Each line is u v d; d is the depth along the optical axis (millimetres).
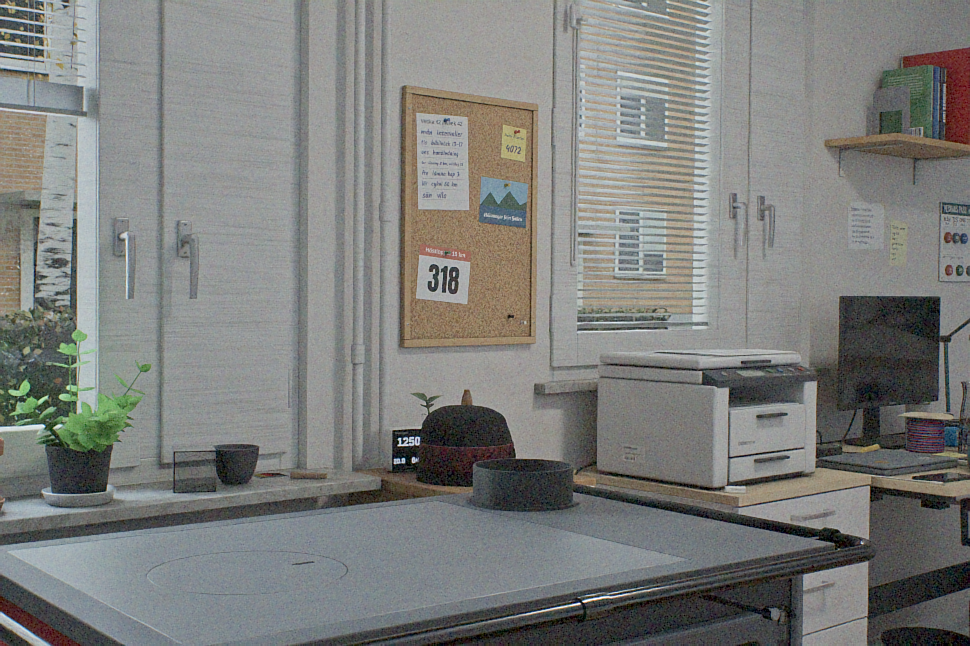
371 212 2725
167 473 2453
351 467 2707
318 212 2634
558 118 3116
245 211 2538
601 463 3033
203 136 2472
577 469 3074
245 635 1157
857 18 3950
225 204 2508
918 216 4222
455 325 2874
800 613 1621
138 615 1224
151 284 2421
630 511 1826
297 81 2627
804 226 3831
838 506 2978
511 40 2983
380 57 2730
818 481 2950
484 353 2951
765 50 3668
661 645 1445
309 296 2625
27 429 2259
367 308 2724
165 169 2420
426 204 2808
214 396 2503
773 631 1566
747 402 3015
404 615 1233
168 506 2214
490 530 1673
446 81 2854
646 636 1446
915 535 4261
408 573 1415
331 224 2657
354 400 2656
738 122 3592
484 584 1366
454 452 2444
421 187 2798
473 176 2899
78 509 2127
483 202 2920
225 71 2500
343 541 1591
